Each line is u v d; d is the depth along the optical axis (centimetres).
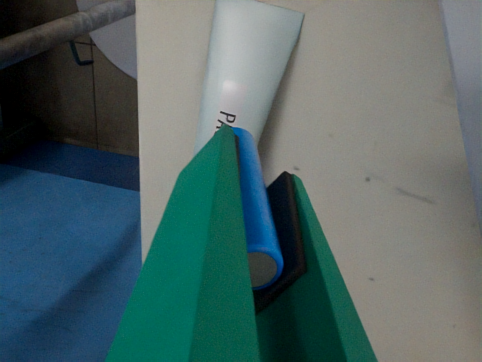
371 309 29.2
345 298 9.5
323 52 24.5
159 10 25.9
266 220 10.5
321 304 9.1
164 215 11.1
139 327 7.8
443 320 28.3
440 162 25.0
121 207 110.3
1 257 94.6
